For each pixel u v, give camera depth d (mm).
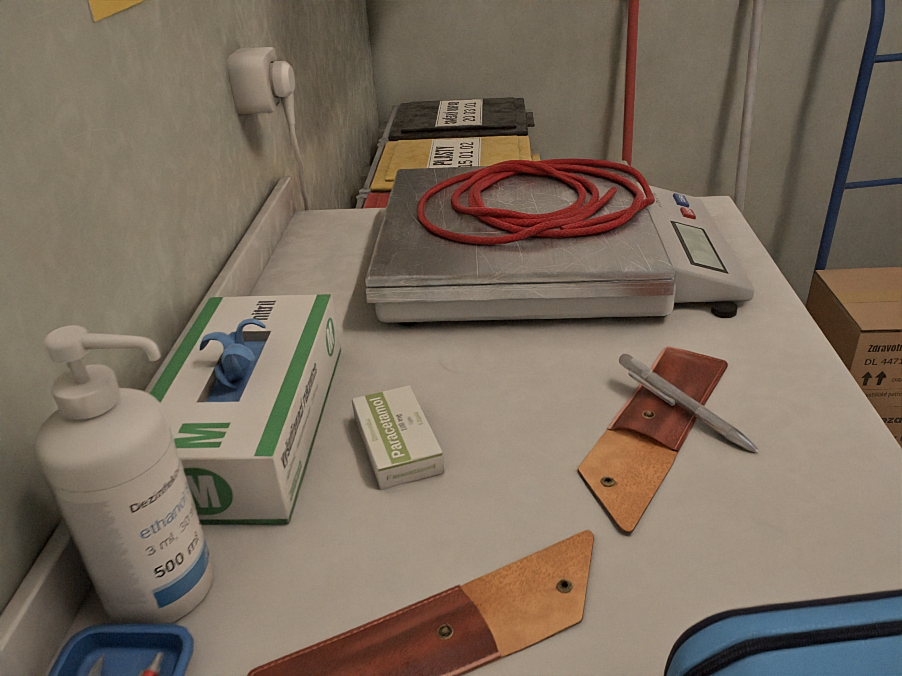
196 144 771
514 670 459
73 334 416
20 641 451
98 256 579
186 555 488
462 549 541
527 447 628
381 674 451
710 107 1892
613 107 1904
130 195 631
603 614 489
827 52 1811
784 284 829
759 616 375
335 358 738
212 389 627
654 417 637
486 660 462
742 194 1853
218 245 825
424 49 1851
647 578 510
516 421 658
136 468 437
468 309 772
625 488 578
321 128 1319
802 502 560
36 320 500
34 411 496
